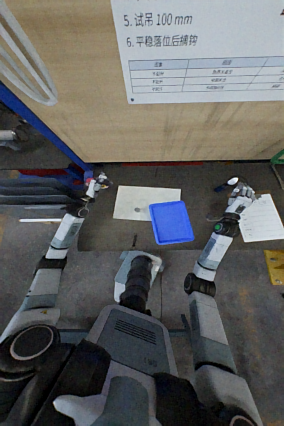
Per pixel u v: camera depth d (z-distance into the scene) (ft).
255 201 2.237
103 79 0.928
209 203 2.255
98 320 1.167
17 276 4.412
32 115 1.200
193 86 0.980
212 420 0.677
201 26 0.685
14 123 2.997
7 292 4.298
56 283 1.372
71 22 0.667
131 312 1.394
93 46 0.757
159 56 0.804
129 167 2.452
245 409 0.769
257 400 3.546
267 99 1.088
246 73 0.899
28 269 4.460
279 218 2.160
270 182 2.330
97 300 4.197
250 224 2.144
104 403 0.636
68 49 0.769
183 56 0.805
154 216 2.196
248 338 3.886
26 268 4.469
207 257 1.694
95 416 0.593
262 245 2.071
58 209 3.108
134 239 2.084
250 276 4.292
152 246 2.096
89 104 1.116
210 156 1.981
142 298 1.834
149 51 0.780
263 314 4.028
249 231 2.116
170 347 1.110
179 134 1.496
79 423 0.583
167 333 1.264
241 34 0.715
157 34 0.712
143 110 1.180
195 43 0.748
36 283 1.300
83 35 0.713
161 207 2.233
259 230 2.118
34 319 0.941
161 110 1.182
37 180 3.012
